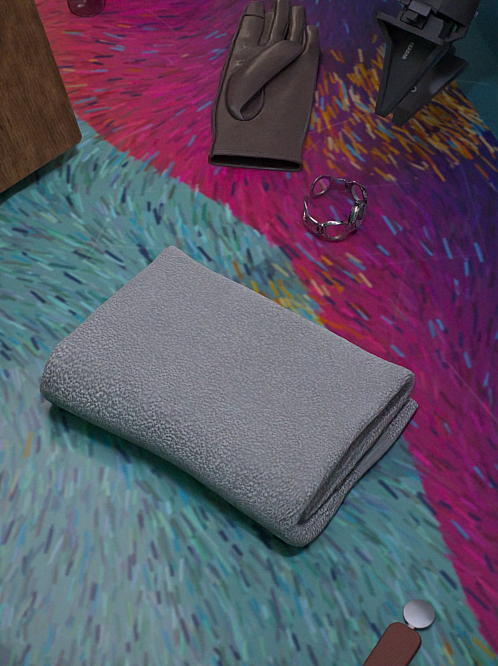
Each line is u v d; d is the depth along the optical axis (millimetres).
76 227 1247
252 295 1132
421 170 1298
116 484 1077
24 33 1215
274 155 1285
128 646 991
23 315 1182
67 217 1255
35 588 1020
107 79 1374
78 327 1103
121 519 1057
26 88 1233
